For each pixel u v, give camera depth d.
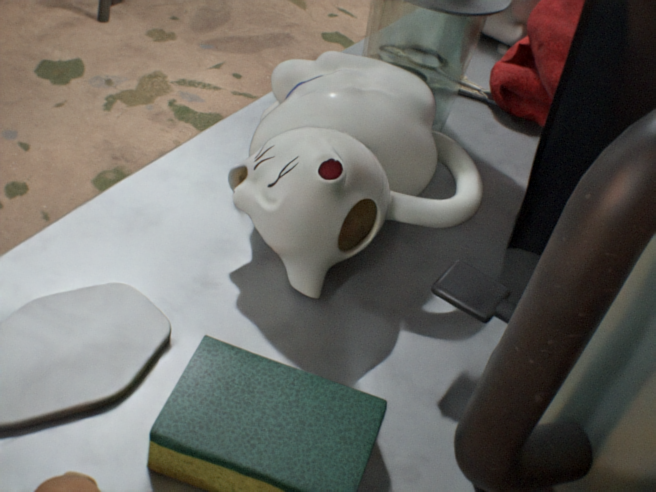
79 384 0.365
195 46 2.134
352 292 0.448
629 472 0.307
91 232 0.442
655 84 0.444
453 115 0.593
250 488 0.338
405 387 0.408
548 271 0.238
